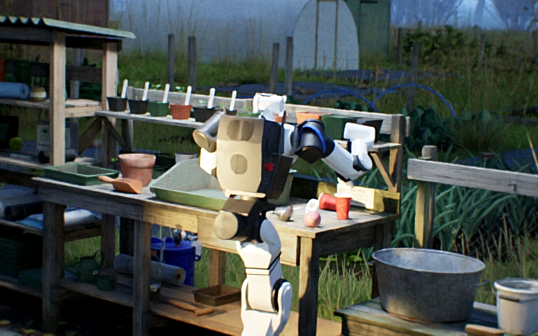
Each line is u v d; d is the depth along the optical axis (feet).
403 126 17.546
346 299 22.499
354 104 51.323
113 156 21.680
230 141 14.787
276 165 14.882
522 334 15.268
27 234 23.054
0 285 21.987
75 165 20.538
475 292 15.805
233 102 19.271
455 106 63.858
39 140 22.559
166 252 21.437
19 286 21.814
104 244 21.803
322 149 14.746
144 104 20.532
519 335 15.302
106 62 21.297
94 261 20.482
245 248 15.506
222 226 14.645
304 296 16.452
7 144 23.086
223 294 19.683
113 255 21.978
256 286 15.648
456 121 47.765
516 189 16.151
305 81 78.230
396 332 15.604
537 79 87.331
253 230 14.904
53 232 20.056
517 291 15.130
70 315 21.472
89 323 20.990
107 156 21.564
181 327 20.914
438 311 15.644
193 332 20.576
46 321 20.275
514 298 15.127
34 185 23.471
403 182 37.654
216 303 19.049
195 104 20.340
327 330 17.816
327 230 16.278
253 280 15.632
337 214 17.079
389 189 17.673
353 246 17.420
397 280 15.806
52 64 20.386
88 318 21.310
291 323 18.183
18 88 21.555
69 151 21.460
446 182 16.872
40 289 21.537
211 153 15.569
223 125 14.855
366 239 17.664
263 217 15.133
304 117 17.943
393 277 15.851
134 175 19.284
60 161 20.711
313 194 18.634
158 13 90.277
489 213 27.846
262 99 15.326
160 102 20.429
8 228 23.682
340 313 16.147
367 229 17.653
